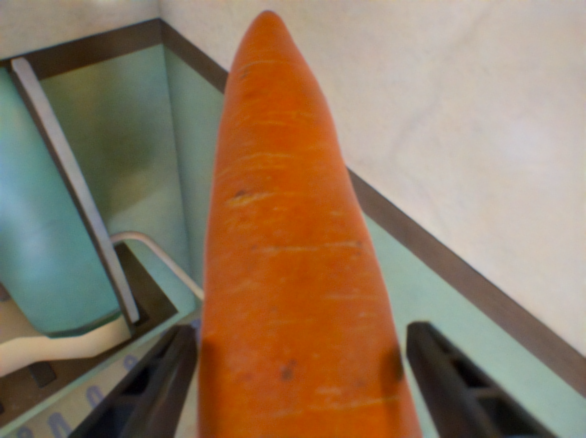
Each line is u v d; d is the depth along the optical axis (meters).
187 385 0.089
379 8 0.231
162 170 0.541
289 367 0.081
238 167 0.105
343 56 0.265
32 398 0.398
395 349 0.094
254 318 0.087
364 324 0.090
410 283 0.317
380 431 0.080
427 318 0.321
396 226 0.299
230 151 0.110
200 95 0.422
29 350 0.393
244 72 0.123
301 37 0.284
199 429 0.087
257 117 0.111
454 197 0.252
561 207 0.208
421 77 0.231
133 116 0.461
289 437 0.076
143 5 0.394
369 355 0.087
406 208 0.285
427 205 0.271
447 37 0.211
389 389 0.086
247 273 0.092
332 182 0.107
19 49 0.348
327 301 0.090
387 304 0.100
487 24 0.194
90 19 0.371
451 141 0.236
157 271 0.670
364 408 0.081
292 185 0.102
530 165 0.209
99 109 0.429
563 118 0.189
